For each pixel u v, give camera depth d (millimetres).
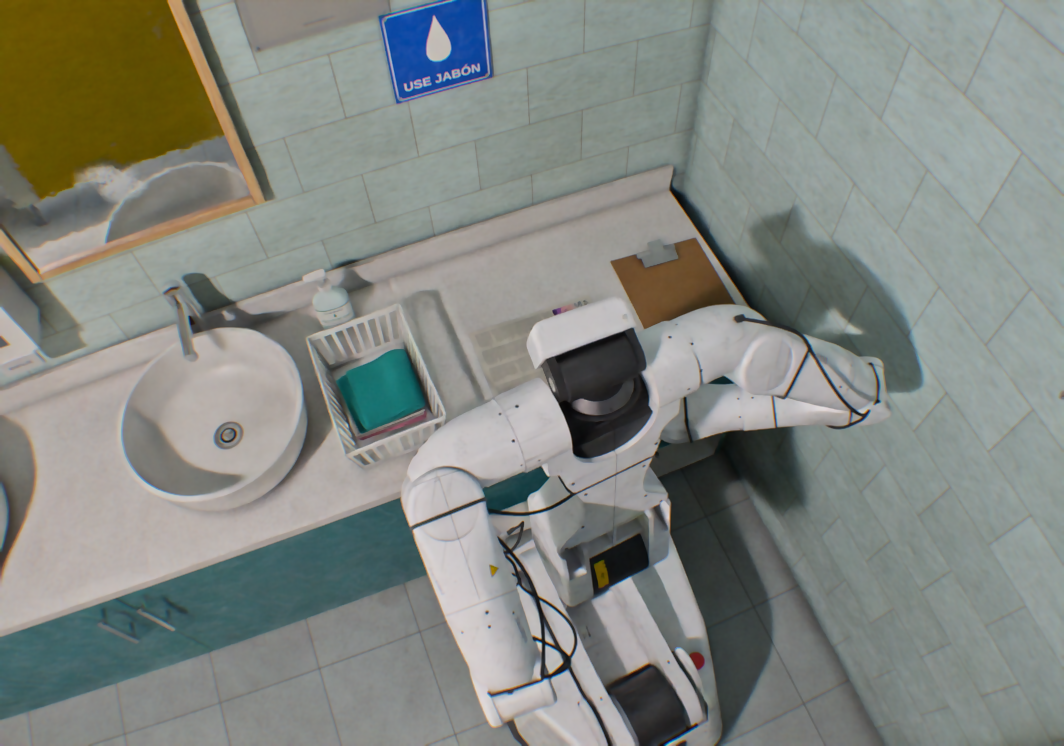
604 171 1821
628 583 1648
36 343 1397
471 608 860
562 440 910
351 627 2076
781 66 1374
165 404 1590
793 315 1661
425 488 863
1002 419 1119
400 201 1647
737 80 1540
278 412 1597
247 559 1562
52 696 1809
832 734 1880
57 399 1657
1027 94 873
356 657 2031
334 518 1512
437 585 877
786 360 1002
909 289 1248
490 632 863
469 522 876
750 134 1570
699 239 1855
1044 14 801
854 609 1810
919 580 1488
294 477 1545
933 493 1358
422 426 1471
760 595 2093
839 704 1921
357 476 1543
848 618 1856
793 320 1669
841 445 1639
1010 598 1214
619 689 1571
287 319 1759
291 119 1368
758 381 997
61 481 1545
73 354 1609
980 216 1032
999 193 981
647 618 1618
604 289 1780
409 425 1599
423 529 863
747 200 1683
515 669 886
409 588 2134
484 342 1709
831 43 1212
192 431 1579
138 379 1515
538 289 1785
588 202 1866
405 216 1690
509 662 879
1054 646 1126
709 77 1644
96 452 1582
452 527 871
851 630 1859
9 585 1418
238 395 1624
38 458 1576
